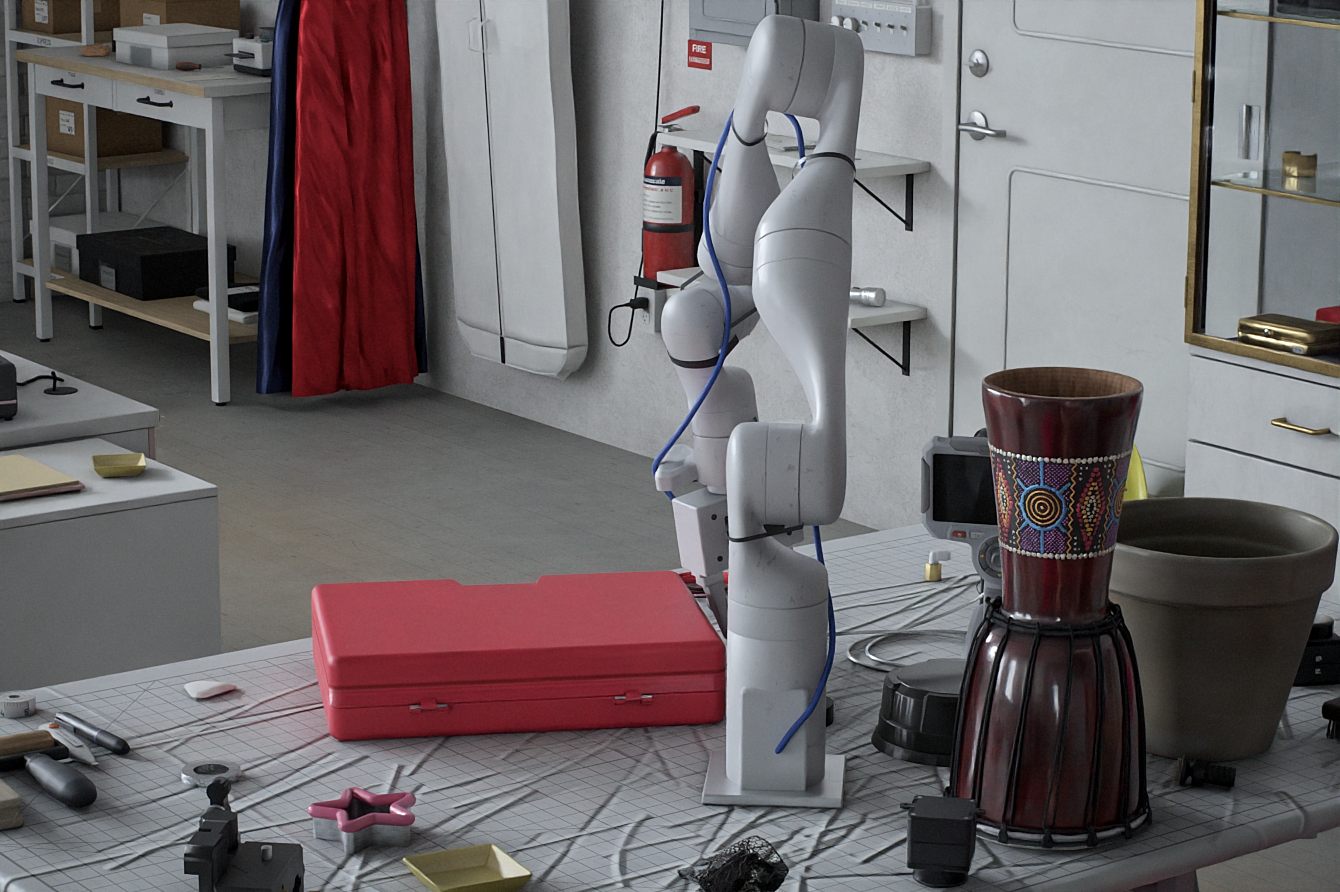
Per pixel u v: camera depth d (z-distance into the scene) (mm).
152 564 5015
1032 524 2796
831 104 3067
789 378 7928
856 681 3316
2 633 4879
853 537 3891
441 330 9206
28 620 4902
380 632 3175
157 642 5046
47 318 9915
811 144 7580
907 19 7311
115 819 2889
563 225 8428
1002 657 2823
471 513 7858
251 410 8985
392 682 3102
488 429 8766
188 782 2984
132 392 9211
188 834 2853
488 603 3280
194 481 5087
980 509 3232
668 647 3144
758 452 2890
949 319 7395
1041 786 2812
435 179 9128
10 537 4858
